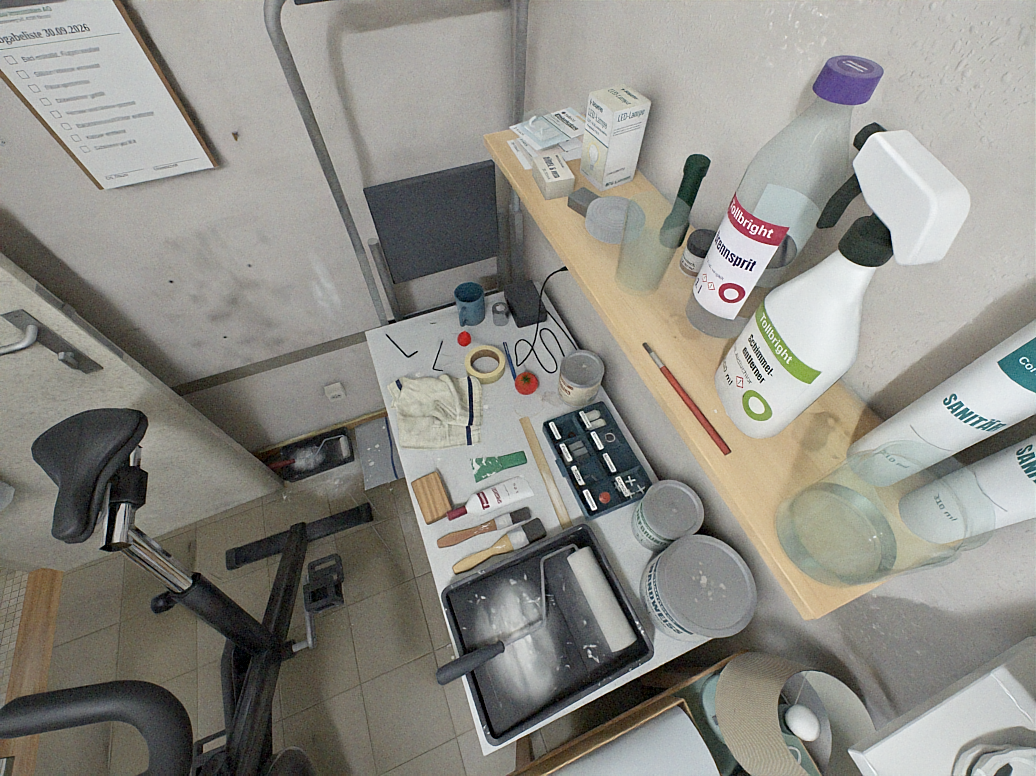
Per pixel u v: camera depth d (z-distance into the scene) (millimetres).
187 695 1426
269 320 1349
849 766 579
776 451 442
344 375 1675
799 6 409
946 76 329
